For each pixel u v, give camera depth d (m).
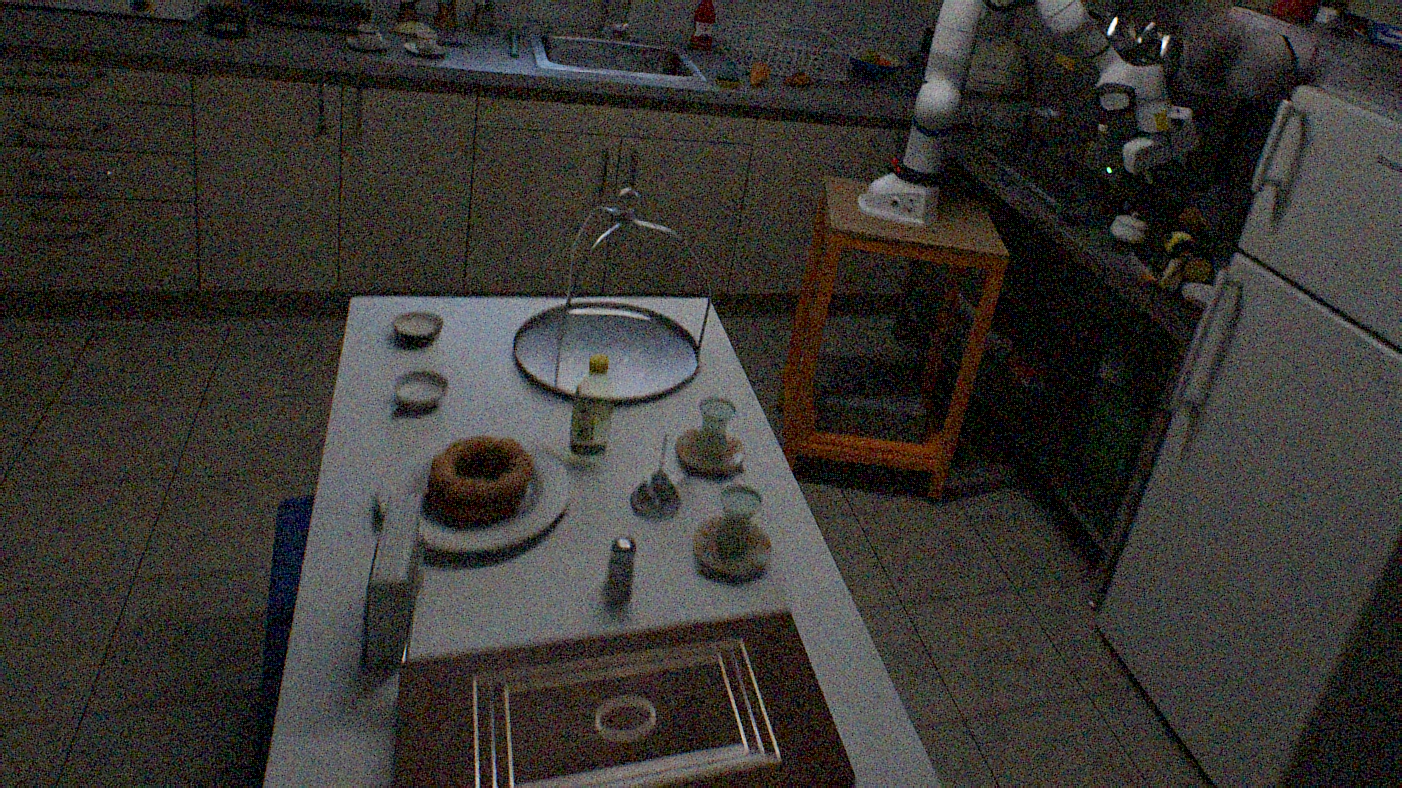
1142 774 2.050
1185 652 2.098
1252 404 1.963
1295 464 1.860
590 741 1.020
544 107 2.915
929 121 2.437
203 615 1.969
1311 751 1.870
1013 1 2.323
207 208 2.701
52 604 1.926
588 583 1.284
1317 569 1.804
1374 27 2.255
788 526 1.464
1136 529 2.258
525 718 1.031
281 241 2.805
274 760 0.986
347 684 1.081
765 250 3.381
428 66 2.717
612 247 3.175
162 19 2.640
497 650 1.103
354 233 2.869
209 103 2.599
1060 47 3.032
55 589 1.959
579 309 1.932
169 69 2.535
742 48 3.560
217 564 2.092
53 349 2.649
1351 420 1.754
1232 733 1.969
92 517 2.145
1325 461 1.800
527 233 3.055
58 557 2.031
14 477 2.207
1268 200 1.950
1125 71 2.384
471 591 1.234
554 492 1.406
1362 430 1.732
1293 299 1.883
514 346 1.740
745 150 3.202
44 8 2.535
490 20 3.144
